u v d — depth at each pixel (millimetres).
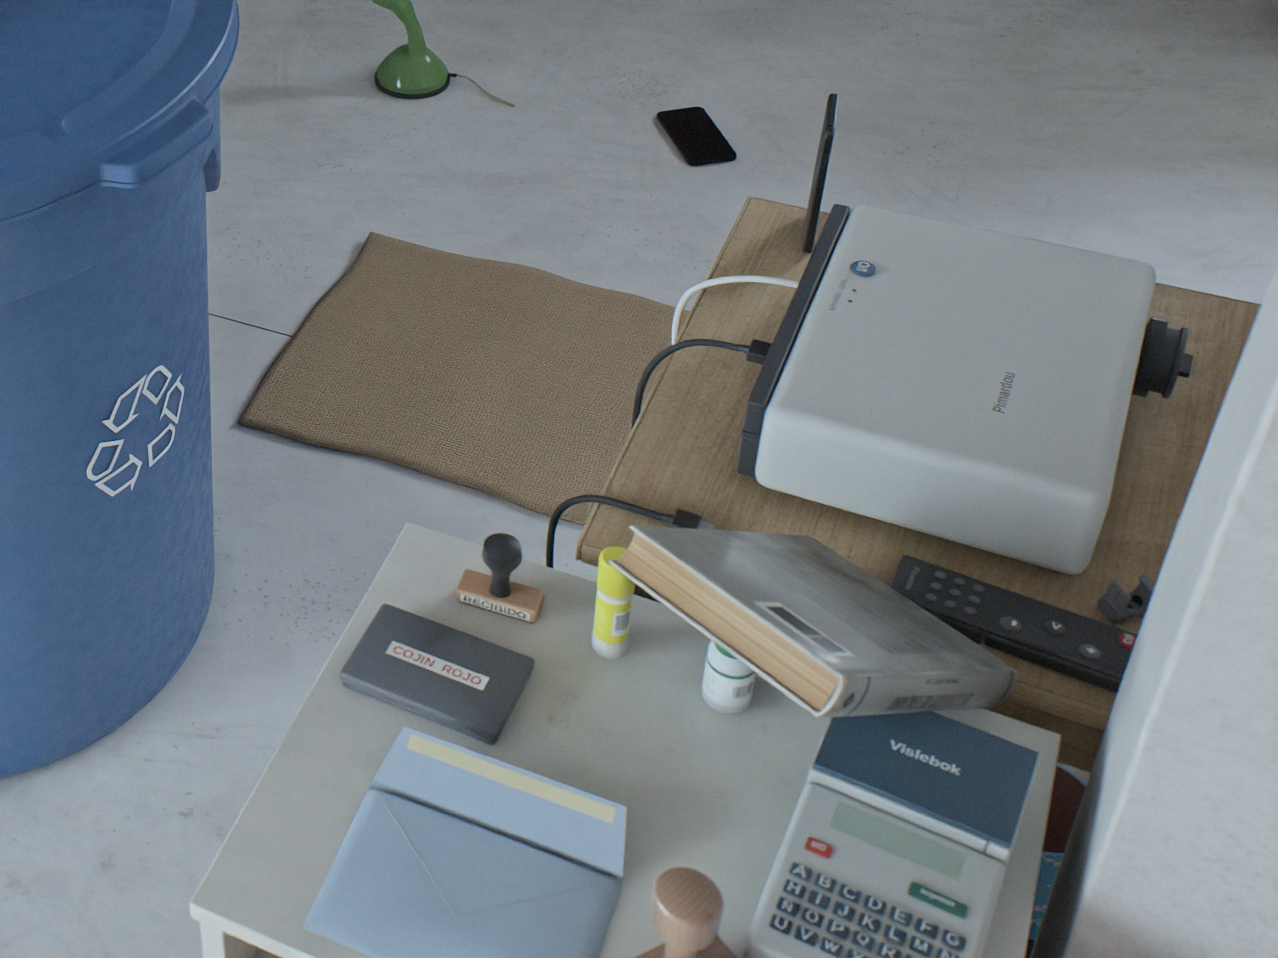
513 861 1210
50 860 1920
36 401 1672
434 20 3229
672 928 1081
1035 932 1570
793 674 1148
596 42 3137
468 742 1291
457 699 1301
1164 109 2880
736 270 1689
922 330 1466
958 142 2841
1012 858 1207
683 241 2682
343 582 2193
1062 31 3074
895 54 3050
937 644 1266
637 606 1379
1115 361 1428
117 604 1911
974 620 1332
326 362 2502
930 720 1228
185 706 2062
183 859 1911
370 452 2356
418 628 1353
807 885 1160
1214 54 2993
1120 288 1495
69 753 2004
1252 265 2575
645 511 1445
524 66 3090
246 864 1225
